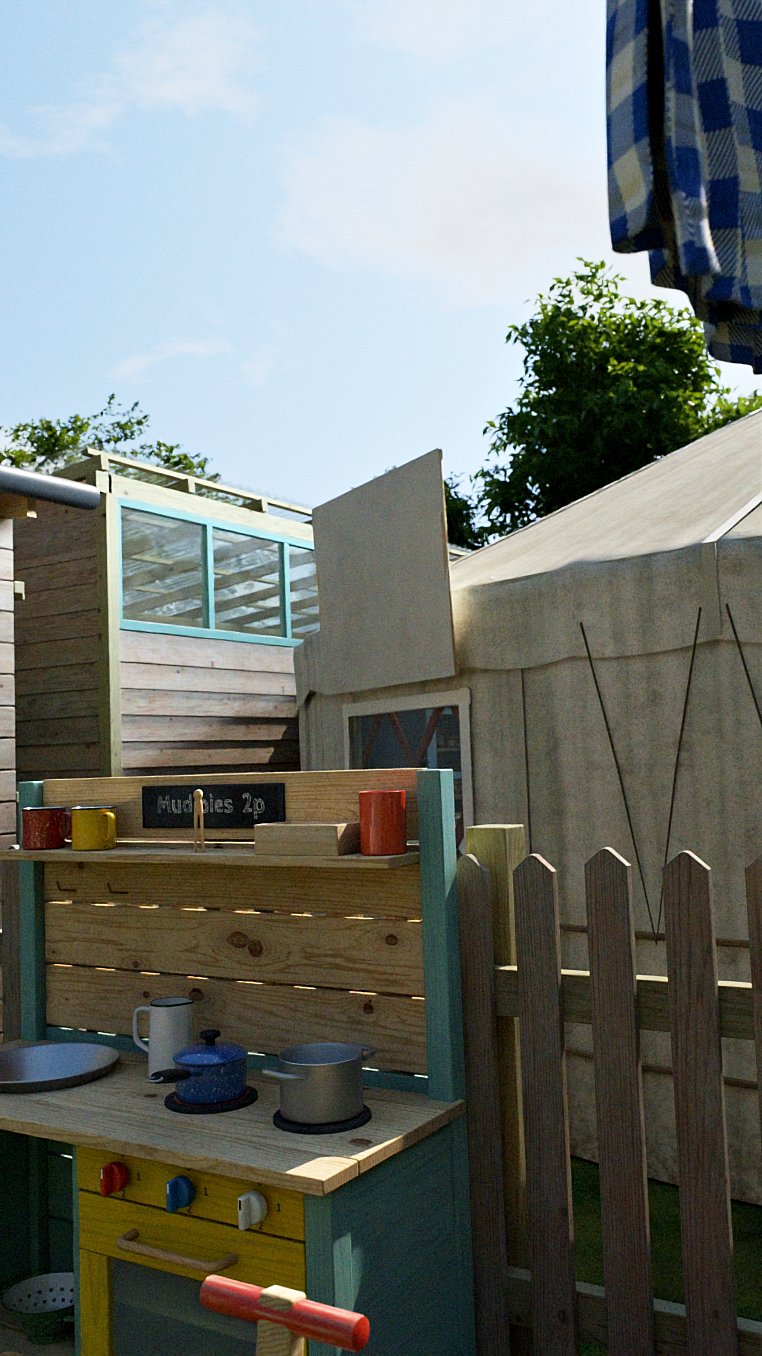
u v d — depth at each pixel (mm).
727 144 716
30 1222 2296
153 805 2193
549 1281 1774
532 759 3269
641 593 2991
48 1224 2305
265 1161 1568
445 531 3454
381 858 1789
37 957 2329
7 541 4537
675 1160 2891
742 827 2808
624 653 3027
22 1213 2282
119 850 2149
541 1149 1790
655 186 734
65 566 5405
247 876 2074
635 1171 1709
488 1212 1834
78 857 2143
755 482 3432
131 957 2216
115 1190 1691
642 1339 1692
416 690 3724
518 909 1830
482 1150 1844
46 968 2340
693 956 1677
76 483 4500
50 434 35785
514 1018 1890
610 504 3927
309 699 4799
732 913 2823
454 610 3515
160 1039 2000
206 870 2126
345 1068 1705
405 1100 1824
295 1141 1646
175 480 5741
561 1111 1776
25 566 5544
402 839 1832
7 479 4199
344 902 1959
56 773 5376
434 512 3499
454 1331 1767
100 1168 1687
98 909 2269
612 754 3057
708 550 2861
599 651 3085
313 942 1990
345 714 4184
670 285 732
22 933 2346
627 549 3157
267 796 2048
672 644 2927
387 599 3763
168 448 42525
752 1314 2232
